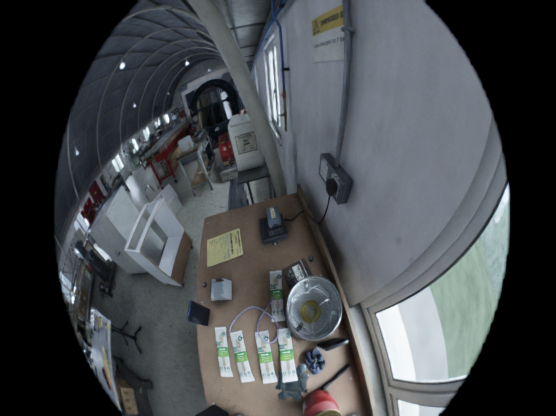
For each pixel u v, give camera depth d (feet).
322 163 1.707
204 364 1.083
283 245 2.140
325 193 2.161
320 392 0.833
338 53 0.828
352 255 1.614
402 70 0.354
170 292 4.206
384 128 0.744
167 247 4.772
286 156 4.547
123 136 12.258
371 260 1.220
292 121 3.018
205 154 11.598
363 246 1.351
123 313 2.787
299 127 2.657
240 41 3.975
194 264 5.056
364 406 0.579
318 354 1.177
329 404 0.615
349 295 1.773
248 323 1.486
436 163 0.379
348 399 0.731
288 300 1.205
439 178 0.379
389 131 0.704
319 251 2.029
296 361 1.176
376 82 0.625
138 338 2.420
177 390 1.728
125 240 2.783
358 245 1.452
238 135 2.808
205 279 1.843
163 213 4.038
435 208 0.442
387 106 0.632
